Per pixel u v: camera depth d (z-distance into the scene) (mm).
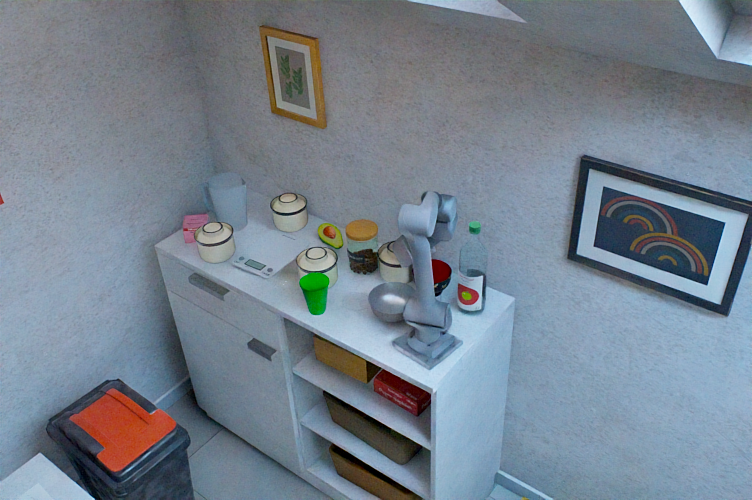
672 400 1920
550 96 1697
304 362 2284
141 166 2449
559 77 1658
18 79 2012
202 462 2724
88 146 2260
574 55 1609
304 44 2080
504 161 1873
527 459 2427
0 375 2283
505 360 2202
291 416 2383
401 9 1732
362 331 2002
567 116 1695
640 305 1833
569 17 1258
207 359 2569
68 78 2130
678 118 1534
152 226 2575
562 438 2266
